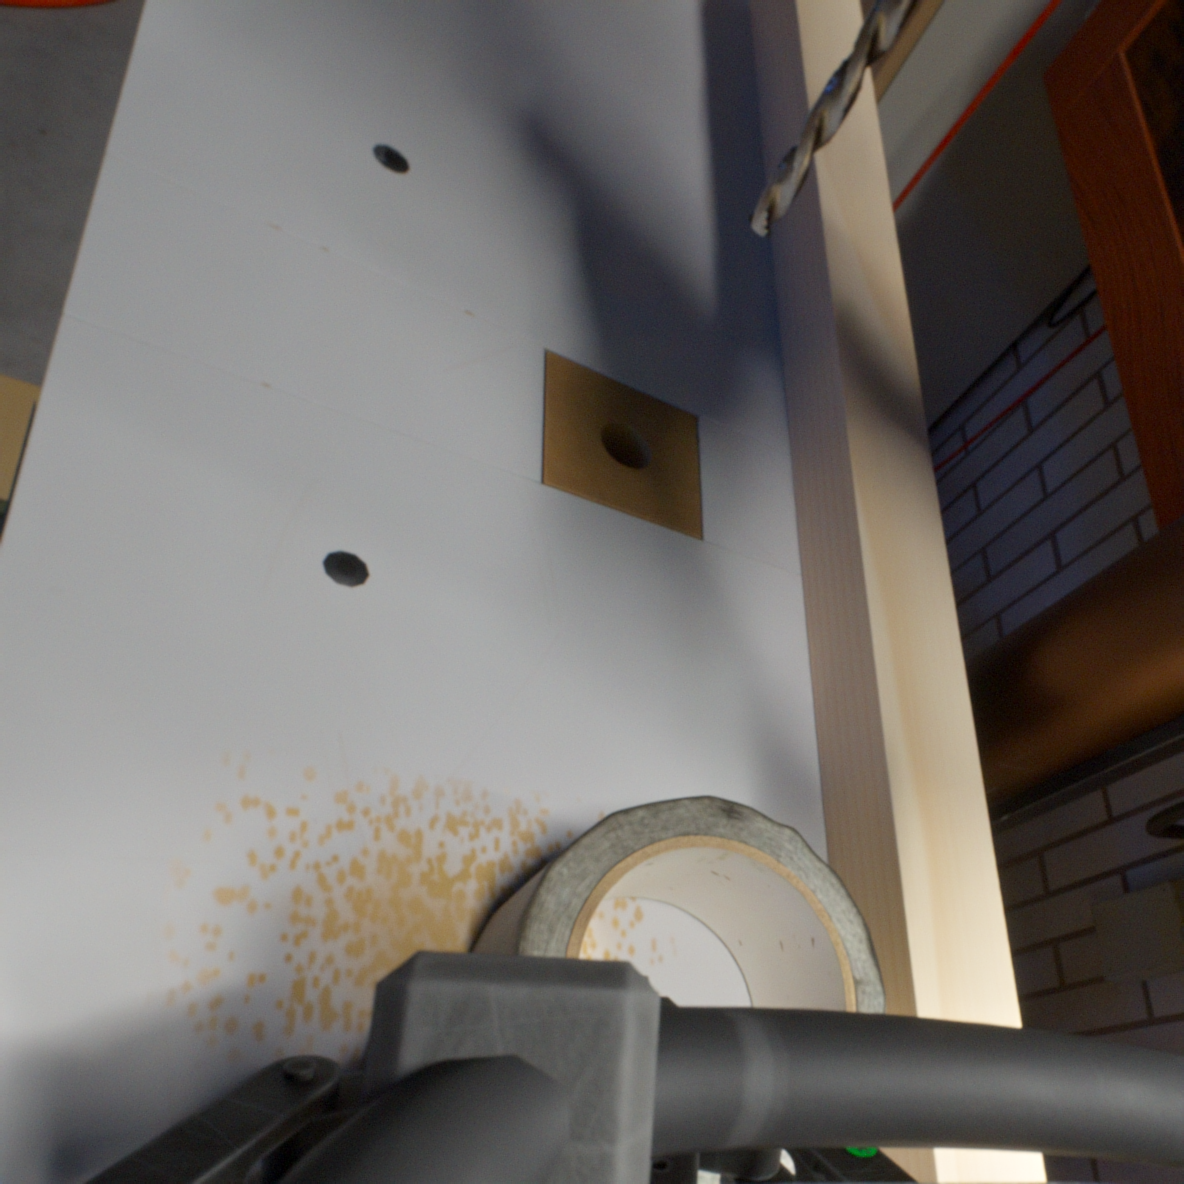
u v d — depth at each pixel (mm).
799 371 376
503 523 282
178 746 210
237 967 203
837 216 384
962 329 1397
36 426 215
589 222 349
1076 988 1195
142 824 201
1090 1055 53
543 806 259
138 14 1024
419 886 232
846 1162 151
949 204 1209
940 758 308
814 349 368
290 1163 147
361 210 289
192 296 247
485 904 240
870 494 334
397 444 269
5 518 207
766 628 334
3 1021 177
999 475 1445
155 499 225
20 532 206
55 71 946
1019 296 1350
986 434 1486
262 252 264
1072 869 1223
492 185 326
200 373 242
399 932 225
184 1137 129
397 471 266
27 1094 176
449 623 260
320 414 258
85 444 220
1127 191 764
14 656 198
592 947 253
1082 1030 1178
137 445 227
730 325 379
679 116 406
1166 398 703
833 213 383
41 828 191
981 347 1432
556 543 291
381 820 232
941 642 330
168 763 208
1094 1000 1167
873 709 303
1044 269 1311
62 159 920
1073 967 1202
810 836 313
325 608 241
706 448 346
